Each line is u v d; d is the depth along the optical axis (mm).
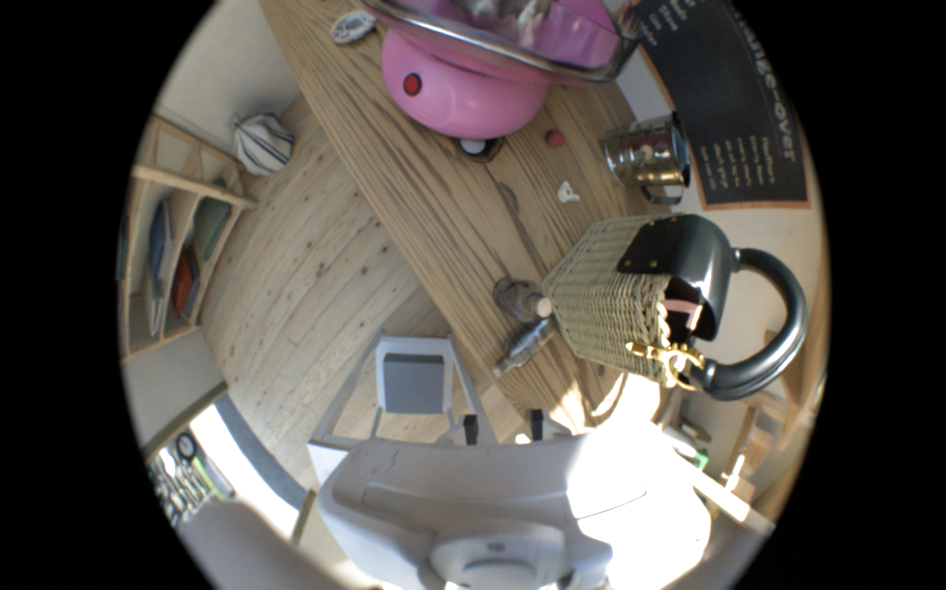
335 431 1070
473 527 52
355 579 697
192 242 513
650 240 157
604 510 54
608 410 373
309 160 872
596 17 112
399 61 142
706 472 496
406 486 83
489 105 171
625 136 252
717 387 70
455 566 51
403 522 62
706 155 205
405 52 136
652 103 260
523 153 265
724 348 335
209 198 499
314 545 683
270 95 563
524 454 98
